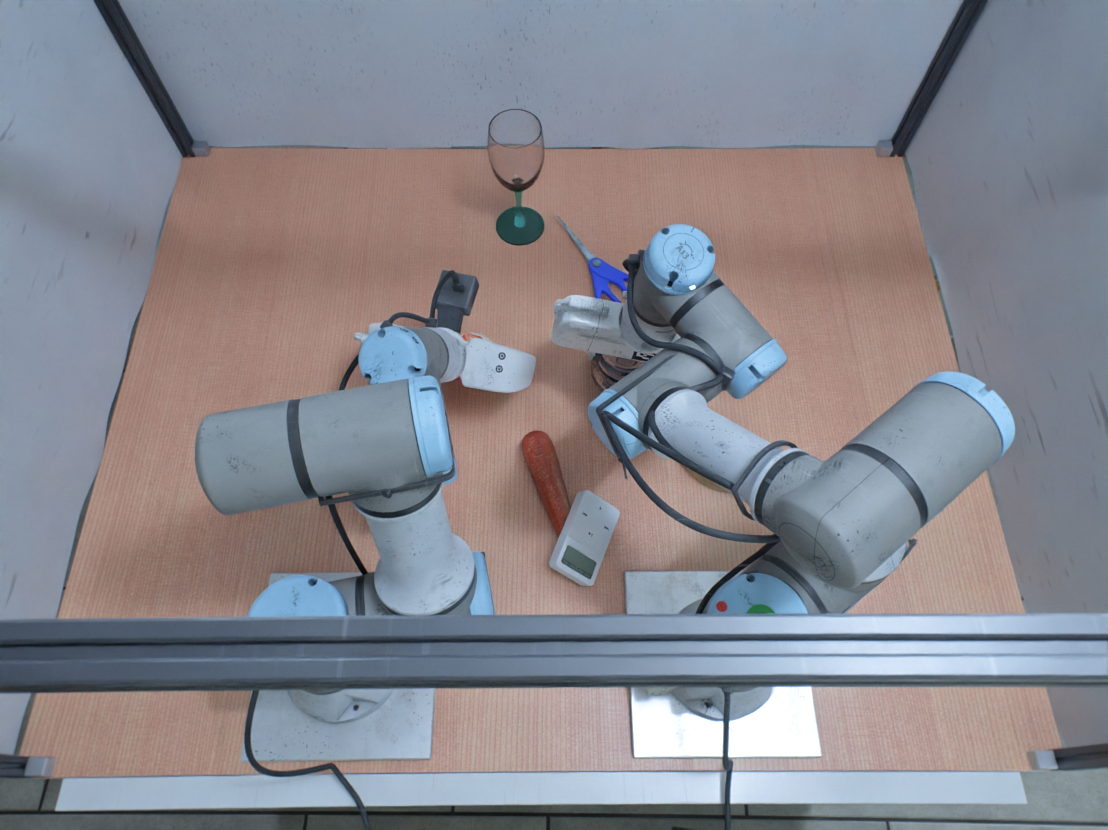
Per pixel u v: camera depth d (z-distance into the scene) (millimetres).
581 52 1094
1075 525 840
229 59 1104
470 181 1216
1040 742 867
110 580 939
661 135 1229
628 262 765
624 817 1605
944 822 1607
